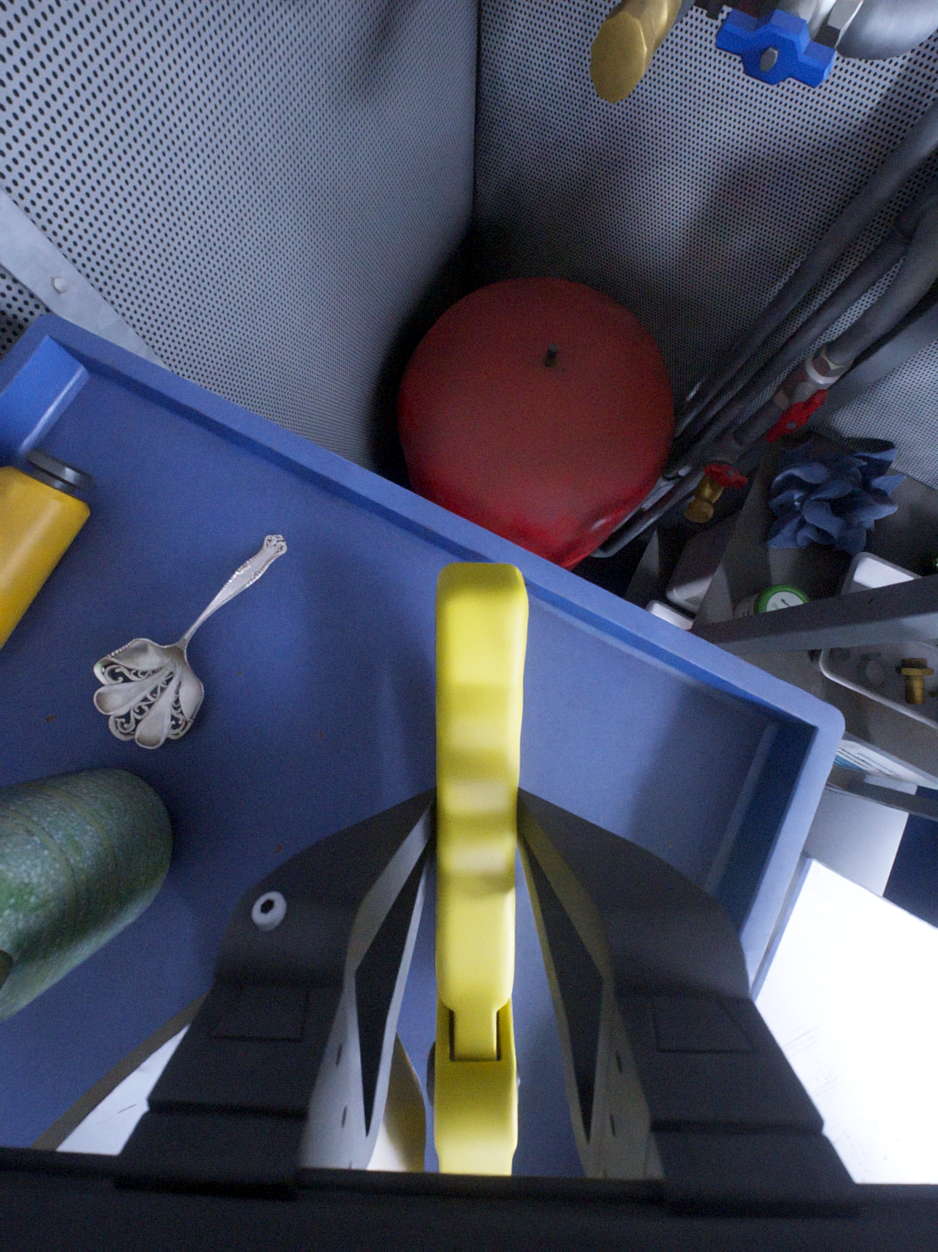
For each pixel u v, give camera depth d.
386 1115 0.105
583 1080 0.071
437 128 0.438
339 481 0.181
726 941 0.056
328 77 0.303
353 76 0.321
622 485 0.508
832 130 0.369
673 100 0.400
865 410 0.577
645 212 0.494
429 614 0.194
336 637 0.192
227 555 0.198
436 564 0.198
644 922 0.058
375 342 0.528
